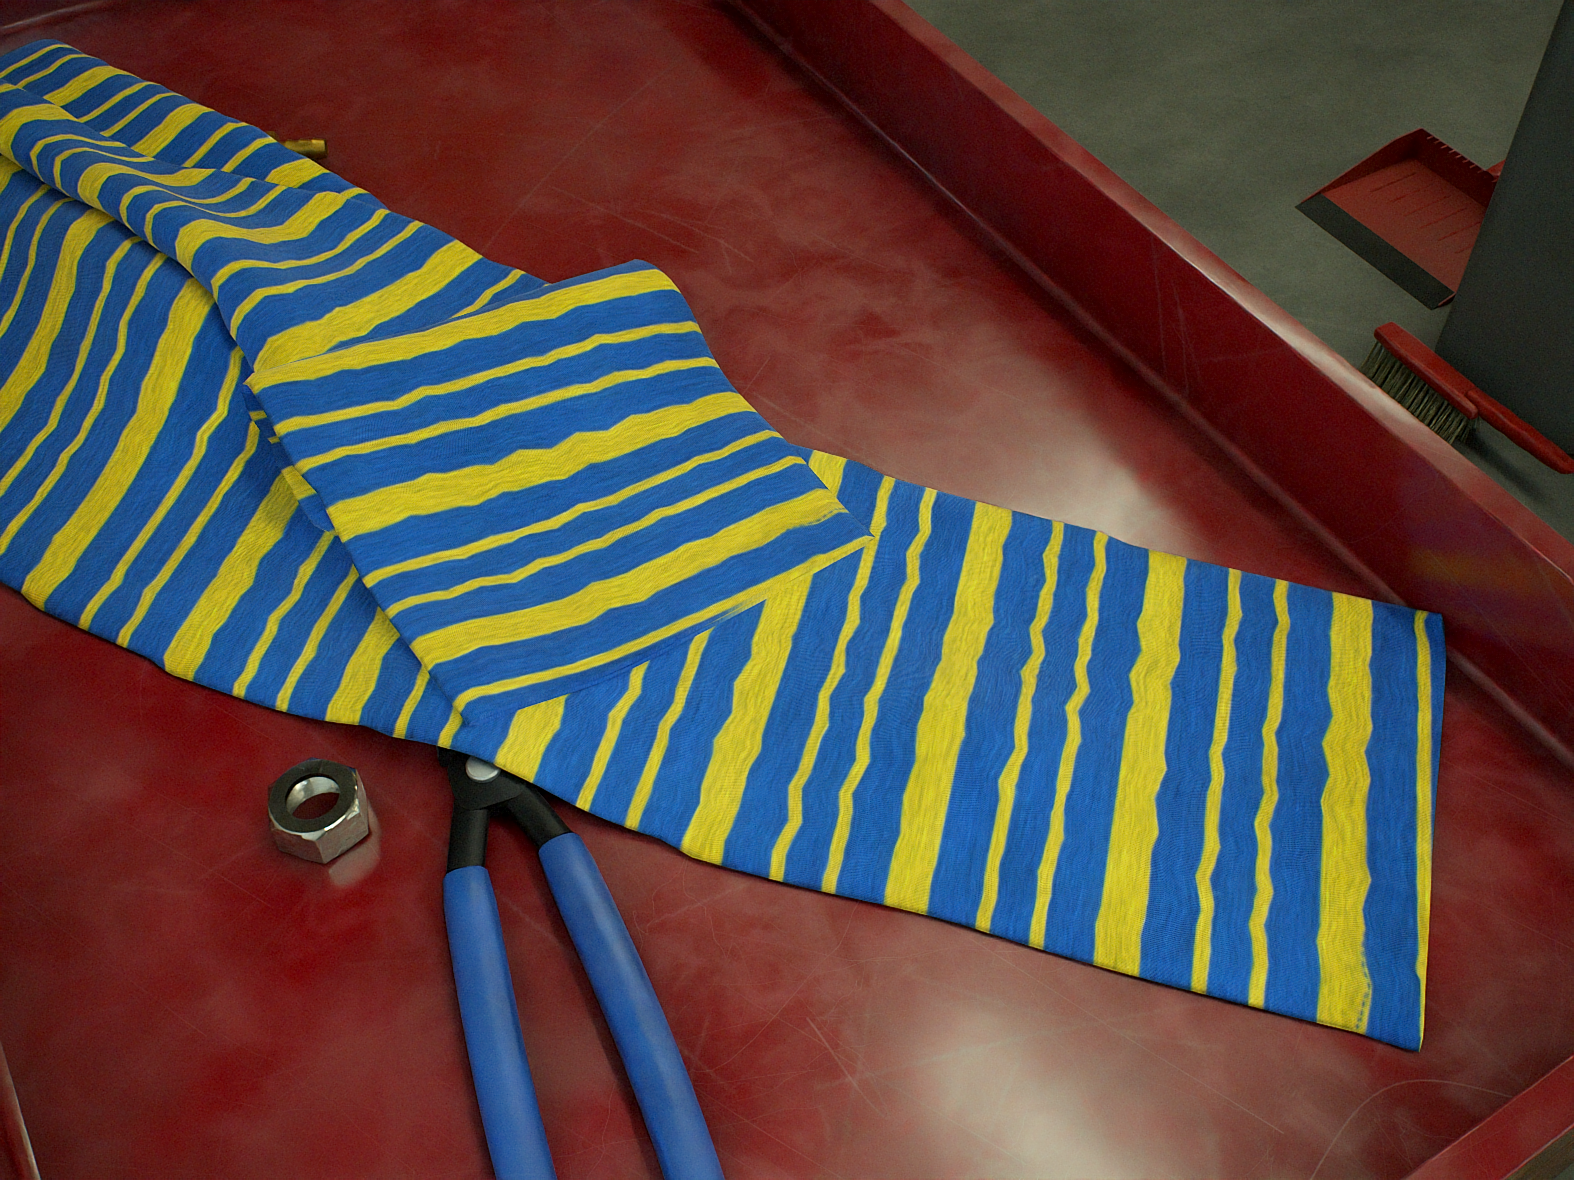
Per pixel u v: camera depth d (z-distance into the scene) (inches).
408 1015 16.22
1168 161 81.89
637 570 19.77
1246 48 89.03
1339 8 91.91
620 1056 15.72
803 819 17.54
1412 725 18.44
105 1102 15.61
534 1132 14.96
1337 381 19.33
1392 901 16.93
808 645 19.17
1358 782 17.92
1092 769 17.74
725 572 19.75
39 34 28.50
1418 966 16.44
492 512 20.11
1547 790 18.04
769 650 19.13
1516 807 17.89
